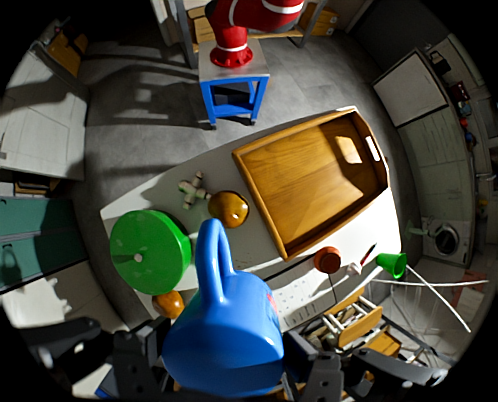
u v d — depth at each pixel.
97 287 0.940
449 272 0.727
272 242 0.415
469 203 0.512
